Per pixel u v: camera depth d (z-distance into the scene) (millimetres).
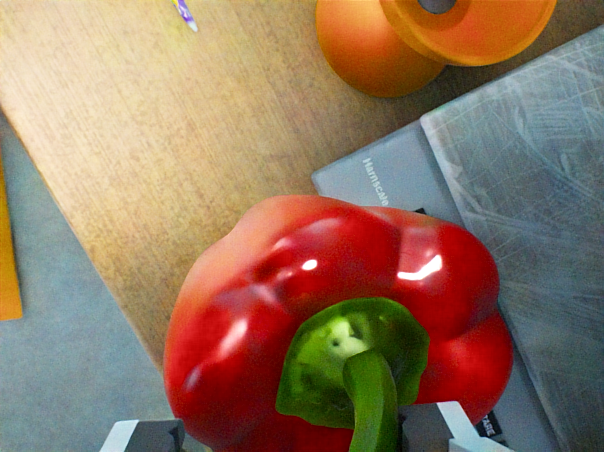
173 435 123
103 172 382
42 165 372
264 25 403
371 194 400
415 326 140
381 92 416
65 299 1231
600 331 423
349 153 426
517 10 342
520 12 340
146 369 1287
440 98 442
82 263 1234
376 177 396
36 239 1206
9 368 1213
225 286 131
